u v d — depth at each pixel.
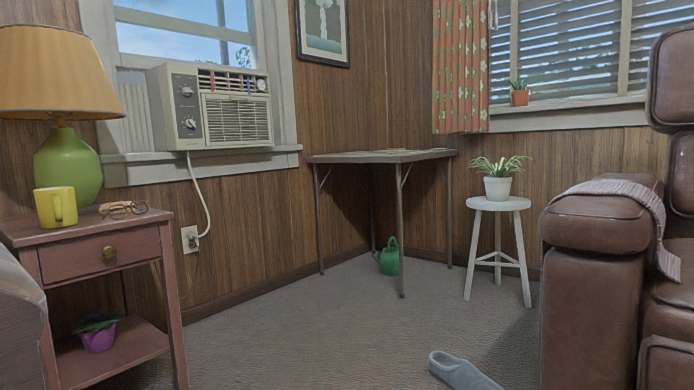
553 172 1.798
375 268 2.231
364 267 2.259
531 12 1.829
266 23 1.913
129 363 1.068
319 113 2.156
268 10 1.889
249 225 1.848
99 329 1.115
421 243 2.347
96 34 1.313
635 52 1.591
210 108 1.541
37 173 1.040
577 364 0.752
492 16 1.966
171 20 1.626
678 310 0.669
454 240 2.194
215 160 1.677
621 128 1.601
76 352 1.140
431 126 2.188
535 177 1.855
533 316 1.557
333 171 2.270
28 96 0.936
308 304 1.783
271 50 1.917
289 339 1.473
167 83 1.417
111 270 0.996
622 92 1.625
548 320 0.779
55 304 1.285
